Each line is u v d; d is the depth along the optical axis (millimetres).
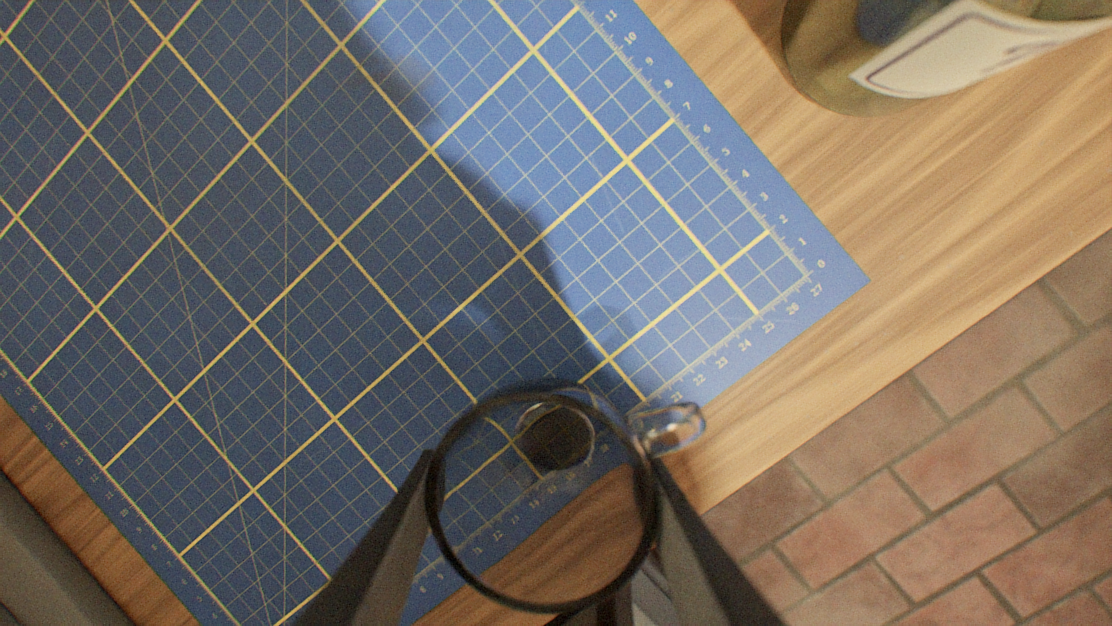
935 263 173
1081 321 842
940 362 877
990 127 166
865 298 177
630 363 187
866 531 929
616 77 176
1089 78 161
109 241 209
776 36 171
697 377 185
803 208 173
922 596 930
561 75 178
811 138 173
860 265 176
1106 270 827
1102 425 856
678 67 173
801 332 178
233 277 204
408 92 186
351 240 196
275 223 199
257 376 208
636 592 843
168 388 214
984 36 103
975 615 923
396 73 186
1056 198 166
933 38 111
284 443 210
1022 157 166
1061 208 166
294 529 215
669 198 178
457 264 191
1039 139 165
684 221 179
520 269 188
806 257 175
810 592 958
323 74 189
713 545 115
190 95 197
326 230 196
